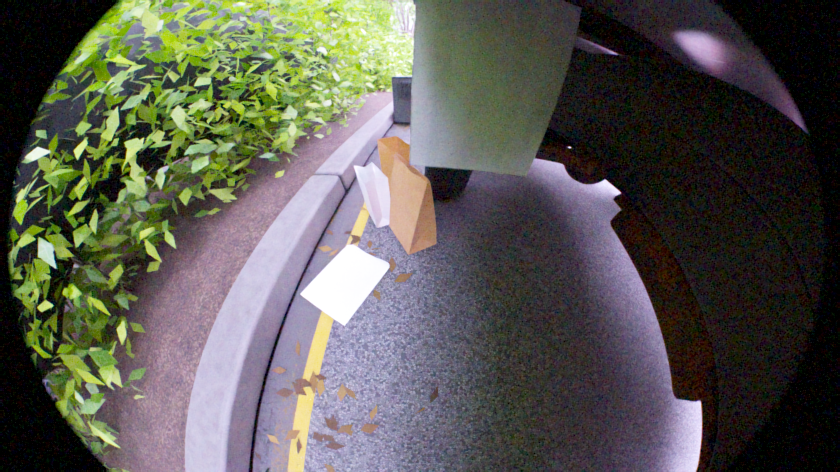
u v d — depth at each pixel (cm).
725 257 8.0
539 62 14.0
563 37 10.8
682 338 14.2
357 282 54.0
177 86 29.5
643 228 26.5
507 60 14.6
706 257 10.5
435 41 13.8
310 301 51.0
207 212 60.3
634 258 28.5
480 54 14.5
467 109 20.1
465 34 12.8
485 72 16.2
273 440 24.3
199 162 35.4
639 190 21.1
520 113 19.5
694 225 12.4
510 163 25.4
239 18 31.7
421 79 17.6
